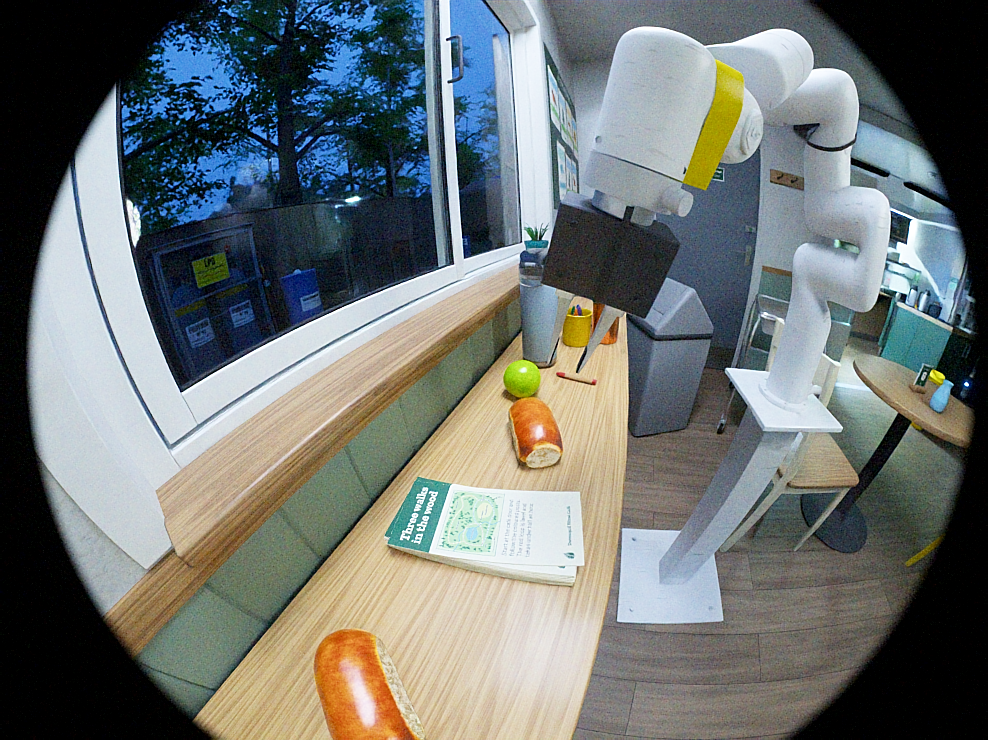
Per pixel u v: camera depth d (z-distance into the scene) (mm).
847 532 611
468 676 159
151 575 83
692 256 1830
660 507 1095
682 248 1837
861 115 644
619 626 672
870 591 357
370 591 231
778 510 892
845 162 185
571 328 730
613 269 215
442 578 253
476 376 638
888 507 587
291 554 223
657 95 116
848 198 198
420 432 458
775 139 1139
